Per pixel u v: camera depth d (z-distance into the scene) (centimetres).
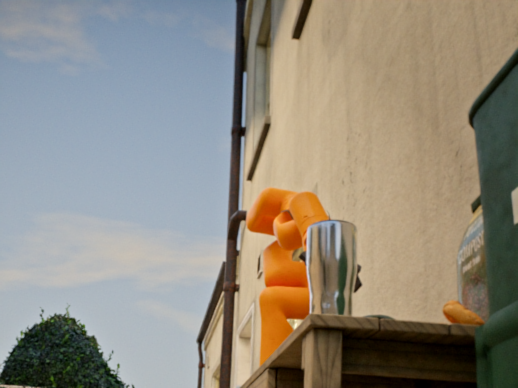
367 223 239.2
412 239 193.5
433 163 179.5
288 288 183.1
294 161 388.5
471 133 155.7
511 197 70.6
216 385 847.5
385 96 223.6
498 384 72.3
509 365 70.0
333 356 94.0
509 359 70.1
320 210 153.5
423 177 186.6
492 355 74.6
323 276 103.2
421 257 185.8
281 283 188.6
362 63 253.2
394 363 98.1
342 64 284.6
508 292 70.9
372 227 233.0
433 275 176.5
